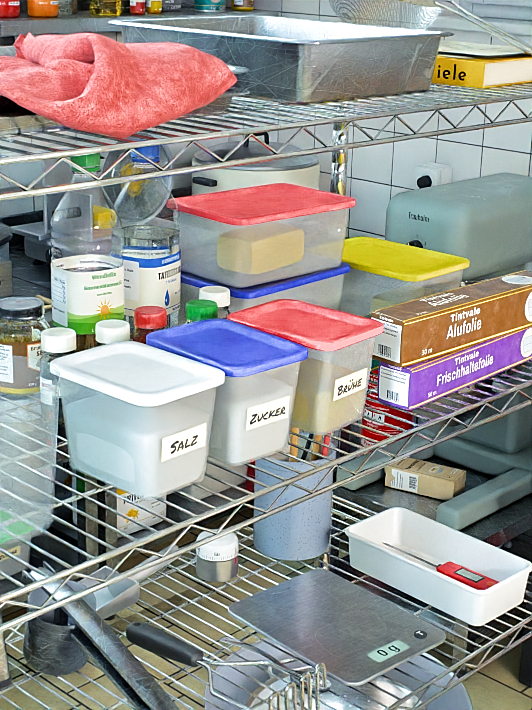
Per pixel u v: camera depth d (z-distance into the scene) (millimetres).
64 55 1095
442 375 1525
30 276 3372
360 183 3856
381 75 1370
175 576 3681
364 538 1847
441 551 1902
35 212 3717
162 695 1475
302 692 1488
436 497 3286
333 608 1735
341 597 1765
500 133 3471
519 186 3177
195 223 3721
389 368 1495
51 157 981
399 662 1612
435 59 1430
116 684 1507
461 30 3490
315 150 1202
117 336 1427
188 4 3964
